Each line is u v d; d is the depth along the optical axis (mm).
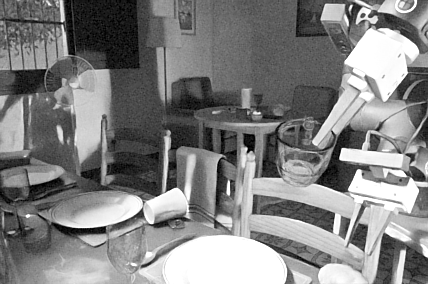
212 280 725
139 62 3917
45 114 3217
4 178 1304
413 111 763
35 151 3198
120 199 1104
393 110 788
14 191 1206
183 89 4196
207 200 1301
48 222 998
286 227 1064
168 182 1455
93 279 746
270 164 4095
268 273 731
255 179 1105
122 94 3811
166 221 1004
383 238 2453
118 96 3777
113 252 847
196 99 4290
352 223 732
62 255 835
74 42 3261
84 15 3273
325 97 3665
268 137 3694
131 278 749
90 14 3311
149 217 982
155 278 739
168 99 4325
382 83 493
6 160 1458
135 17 3649
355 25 533
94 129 3618
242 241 845
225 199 1265
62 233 937
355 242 2400
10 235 927
